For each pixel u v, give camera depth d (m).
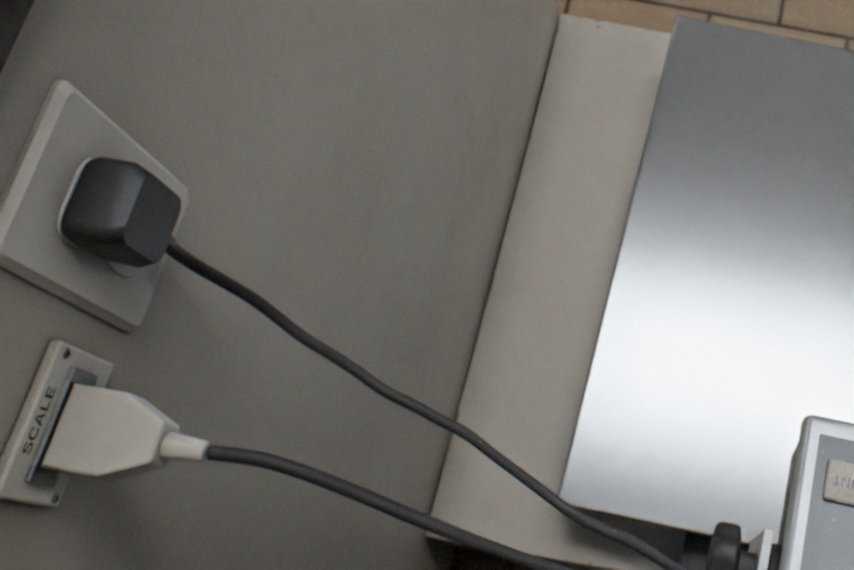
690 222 1.103
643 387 1.040
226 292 0.568
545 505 1.121
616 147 1.270
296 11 0.591
